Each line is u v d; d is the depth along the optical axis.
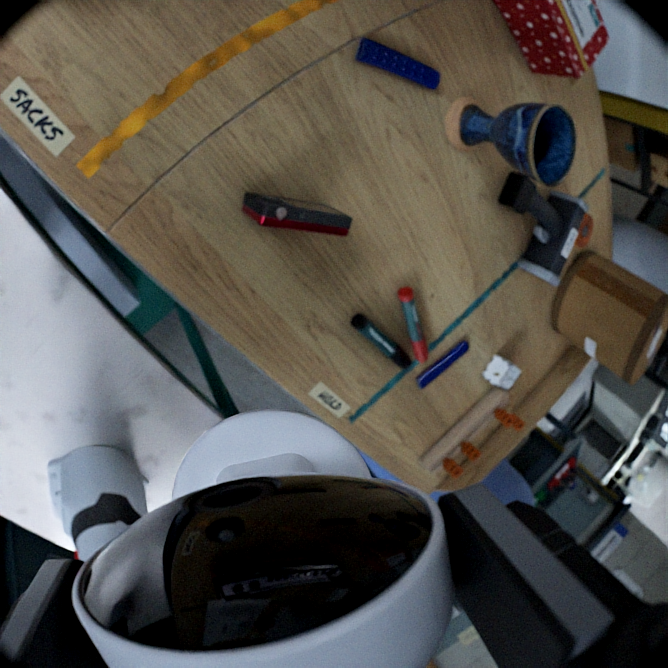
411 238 0.507
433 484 0.961
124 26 0.223
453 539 0.057
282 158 0.371
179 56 0.265
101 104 0.256
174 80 0.277
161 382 0.547
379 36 0.334
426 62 0.374
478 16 0.359
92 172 0.285
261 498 0.057
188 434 0.620
